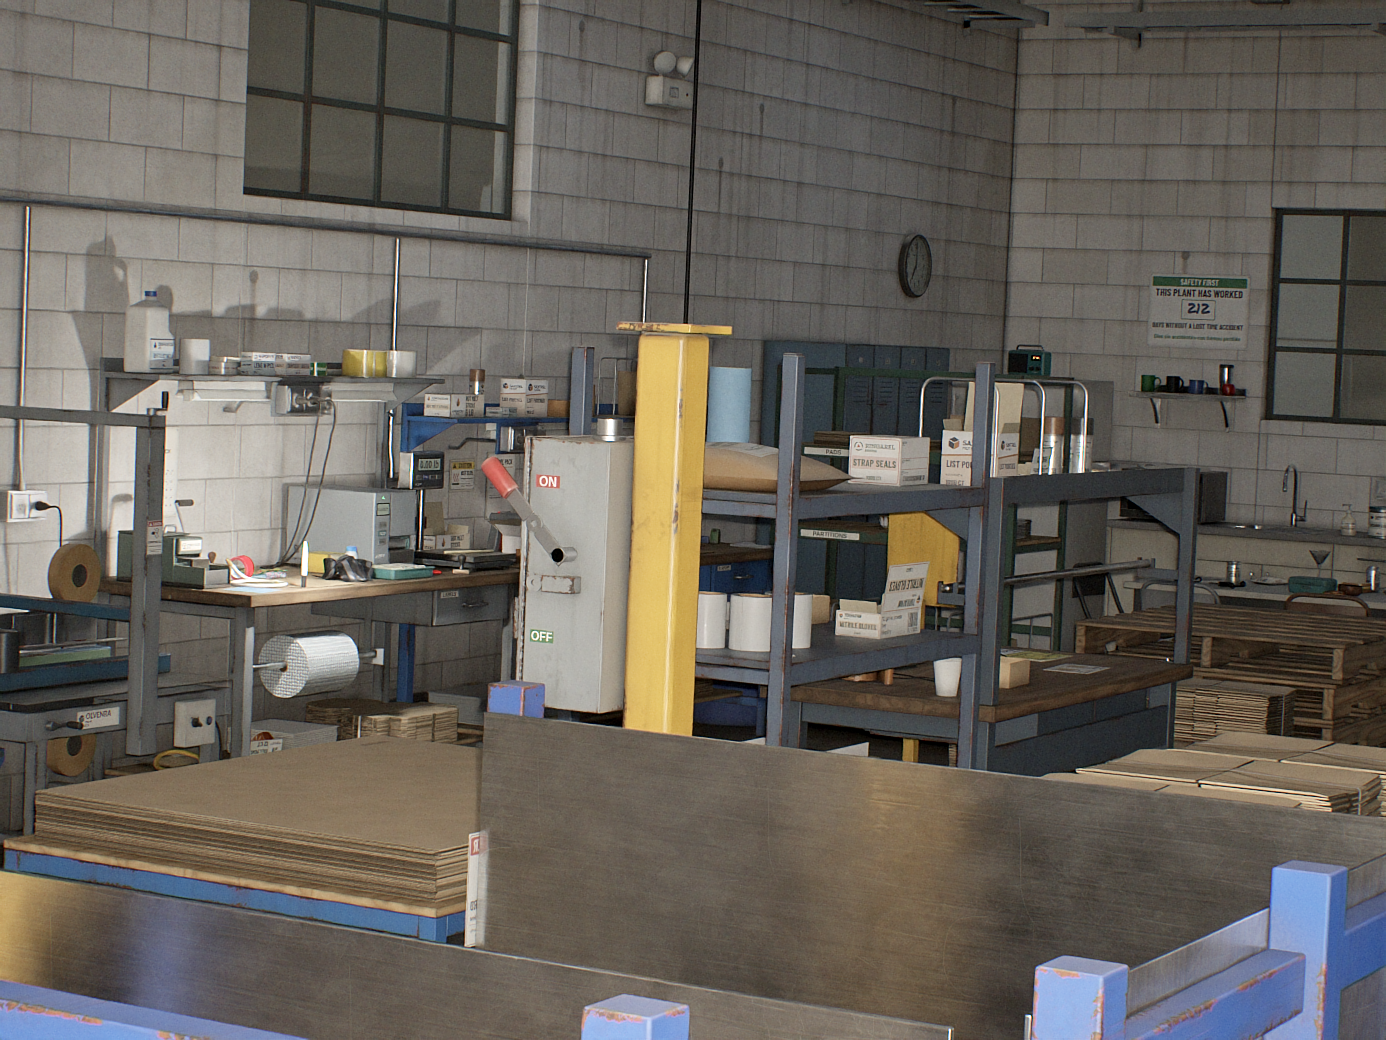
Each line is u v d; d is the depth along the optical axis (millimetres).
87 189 10501
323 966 2729
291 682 10606
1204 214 16909
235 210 11230
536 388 12688
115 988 2854
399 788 6363
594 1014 2170
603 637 4160
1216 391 16899
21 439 10261
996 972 3759
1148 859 3653
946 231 16758
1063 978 2375
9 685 9334
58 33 10317
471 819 6002
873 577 15143
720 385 7365
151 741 9526
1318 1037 2881
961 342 17032
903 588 7492
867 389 14942
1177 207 16988
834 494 6922
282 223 11448
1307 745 5750
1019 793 3736
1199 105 16905
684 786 3977
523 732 4102
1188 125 16941
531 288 13056
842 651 7072
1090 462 8579
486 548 12619
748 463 6879
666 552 4166
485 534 12866
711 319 14475
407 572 11114
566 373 13353
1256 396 16788
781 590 6717
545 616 4203
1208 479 16503
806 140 15215
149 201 10796
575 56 13244
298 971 2744
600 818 4044
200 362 10737
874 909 3842
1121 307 17174
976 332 17205
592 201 13450
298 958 2743
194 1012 2806
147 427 9428
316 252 11686
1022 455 13428
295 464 11658
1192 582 9048
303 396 11053
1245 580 14760
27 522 10345
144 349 10477
